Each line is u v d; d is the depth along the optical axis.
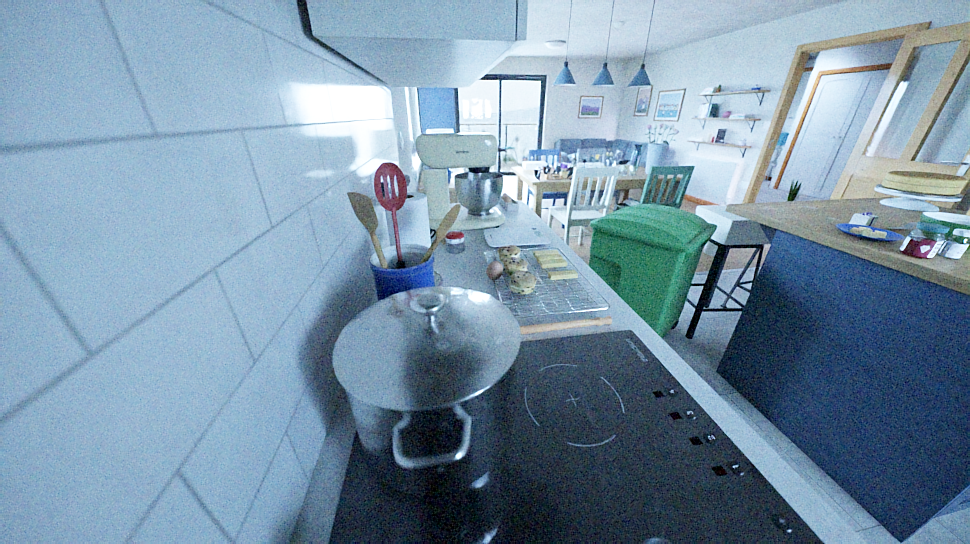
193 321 0.220
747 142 4.139
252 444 0.274
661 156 3.138
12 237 0.128
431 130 2.290
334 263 0.513
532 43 5.022
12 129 0.130
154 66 0.201
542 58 6.265
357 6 0.444
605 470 0.383
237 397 0.260
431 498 0.355
